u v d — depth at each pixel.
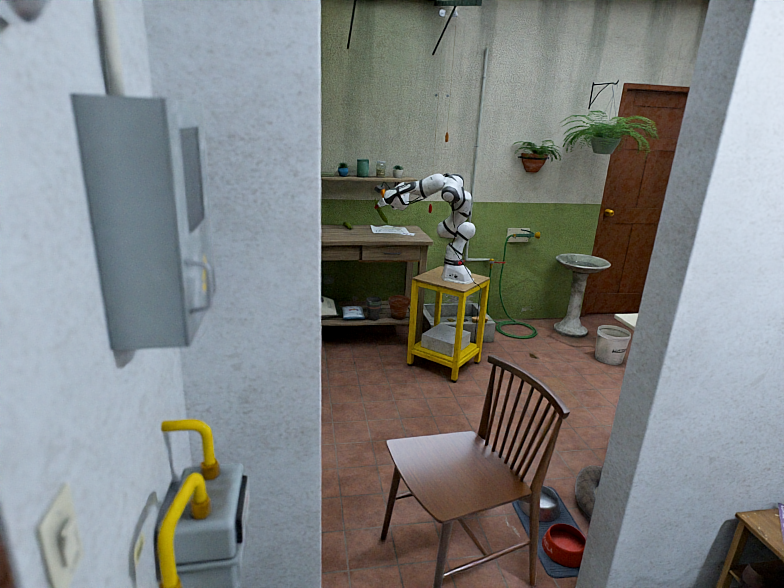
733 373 1.467
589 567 1.791
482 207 4.104
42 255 0.554
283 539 1.396
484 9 3.599
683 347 1.403
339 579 1.902
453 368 3.332
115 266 0.703
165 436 1.033
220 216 1.072
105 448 0.721
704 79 1.252
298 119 1.032
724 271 1.339
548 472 2.540
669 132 4.218
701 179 1.265
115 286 0.713
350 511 2.231
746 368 1.469
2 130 0.483
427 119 3.793
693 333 1.392
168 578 0.816
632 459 1.548
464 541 2.100
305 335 1.198
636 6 3.769
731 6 1.171
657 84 4.001
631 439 1.551
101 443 0.707
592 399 3.238
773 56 1.158
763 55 1.153
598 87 3.929
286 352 1.205
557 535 2.136
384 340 3.951
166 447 1.040
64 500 0.582
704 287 1.346
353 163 3.811
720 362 1.445
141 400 0.884
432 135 3.839
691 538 1.685
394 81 3.662
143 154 0.661
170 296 0.731
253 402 1.236
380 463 2.548
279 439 1.284
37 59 0.549
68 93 0.622
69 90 0.625
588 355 3.857
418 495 1.702
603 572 1.707
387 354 3.721
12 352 0.494
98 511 0.694
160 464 0.995
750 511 1.648
